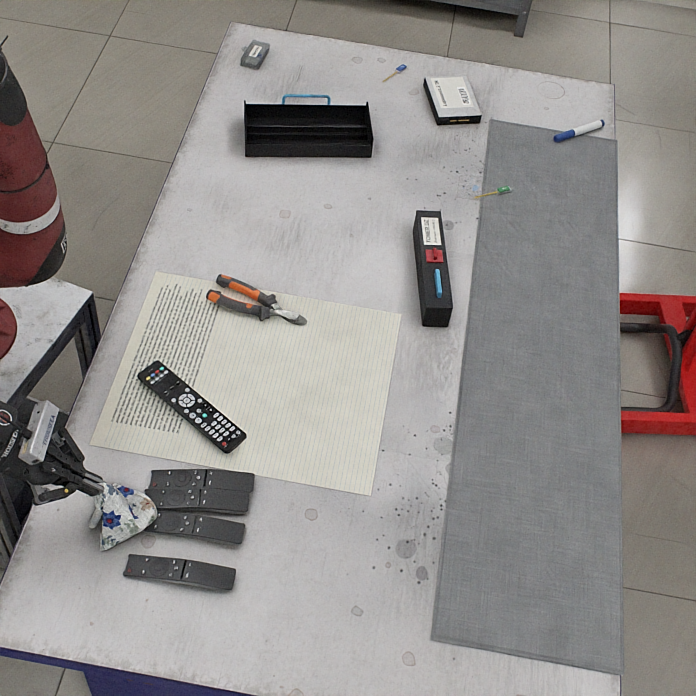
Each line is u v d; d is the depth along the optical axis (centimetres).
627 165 338.6
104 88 342.0
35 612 148.4
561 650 151.0
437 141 222.2
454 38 376.3
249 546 157.8
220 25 369.5
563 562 160.2
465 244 203.0
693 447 268.8
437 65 239.5
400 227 204.5
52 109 333.1
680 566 246.3
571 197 213.9
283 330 185.2
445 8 388.1
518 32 378.4
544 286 197.2
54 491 143.2
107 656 145.2
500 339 187.9
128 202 309.0
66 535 156.5
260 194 207.2
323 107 221.0
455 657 149.2
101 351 179.1
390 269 197.0
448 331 188.4
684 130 352.9
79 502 160.2
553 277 198.9
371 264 197.5
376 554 158.7
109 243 297.8
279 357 181.3
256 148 212.3
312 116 222.7
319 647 148.5
